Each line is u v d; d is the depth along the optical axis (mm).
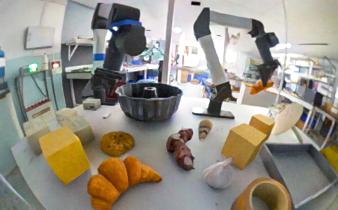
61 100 1565
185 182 184
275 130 316
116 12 195
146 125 368
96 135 282
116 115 409
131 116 386
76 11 1282
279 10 887
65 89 1635
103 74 251
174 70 6009
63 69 1497
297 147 203
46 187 90
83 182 142
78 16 1393
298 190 93
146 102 323
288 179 135
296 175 134
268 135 290
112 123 354
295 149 207
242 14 1643
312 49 1192
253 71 5364
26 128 136
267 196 113
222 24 352
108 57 254
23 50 562
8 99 340
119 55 262
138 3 1810
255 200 124
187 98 686
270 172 169
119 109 461
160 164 224
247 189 116
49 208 59
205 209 129
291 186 114
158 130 347
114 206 120
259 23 289
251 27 311
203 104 608
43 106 1016
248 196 104
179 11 2209
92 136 256
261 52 346
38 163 123
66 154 130
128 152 245
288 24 1086
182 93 394
